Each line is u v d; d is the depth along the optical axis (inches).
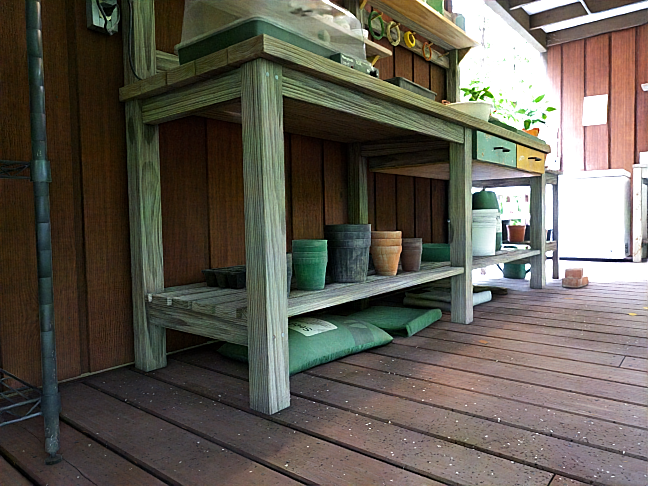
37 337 50.63
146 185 56.26
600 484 31.39
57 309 52.15
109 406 46.33
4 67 48.03
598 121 192.98
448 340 68.49
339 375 53.99
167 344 62.74
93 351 55.24
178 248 63.89
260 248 43.00
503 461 34.41
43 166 34.46
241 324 46.06
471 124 75.63
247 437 39.16
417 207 115.70
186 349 66.16
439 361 58.54
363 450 36.57
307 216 84.24
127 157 57.08
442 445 37.00
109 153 56.45
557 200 128.51
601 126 192.66
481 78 653.75
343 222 92.47
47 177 34.70
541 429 39.38
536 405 44.67
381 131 79.52
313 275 55.31
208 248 68.21
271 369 43.34
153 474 34.28
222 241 69.66
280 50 42.13
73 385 52.58
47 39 51.10
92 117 54.86
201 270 60.75
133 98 55.05
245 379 53.66
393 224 107.00
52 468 34.83
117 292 57.40
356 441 37.95
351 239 60.47
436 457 35.17
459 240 78.04
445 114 68.24
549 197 181.62
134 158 56.08
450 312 87.96
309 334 58.51
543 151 109.26
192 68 47.11
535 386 49.35
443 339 69.01
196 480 32.76
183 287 60.83
